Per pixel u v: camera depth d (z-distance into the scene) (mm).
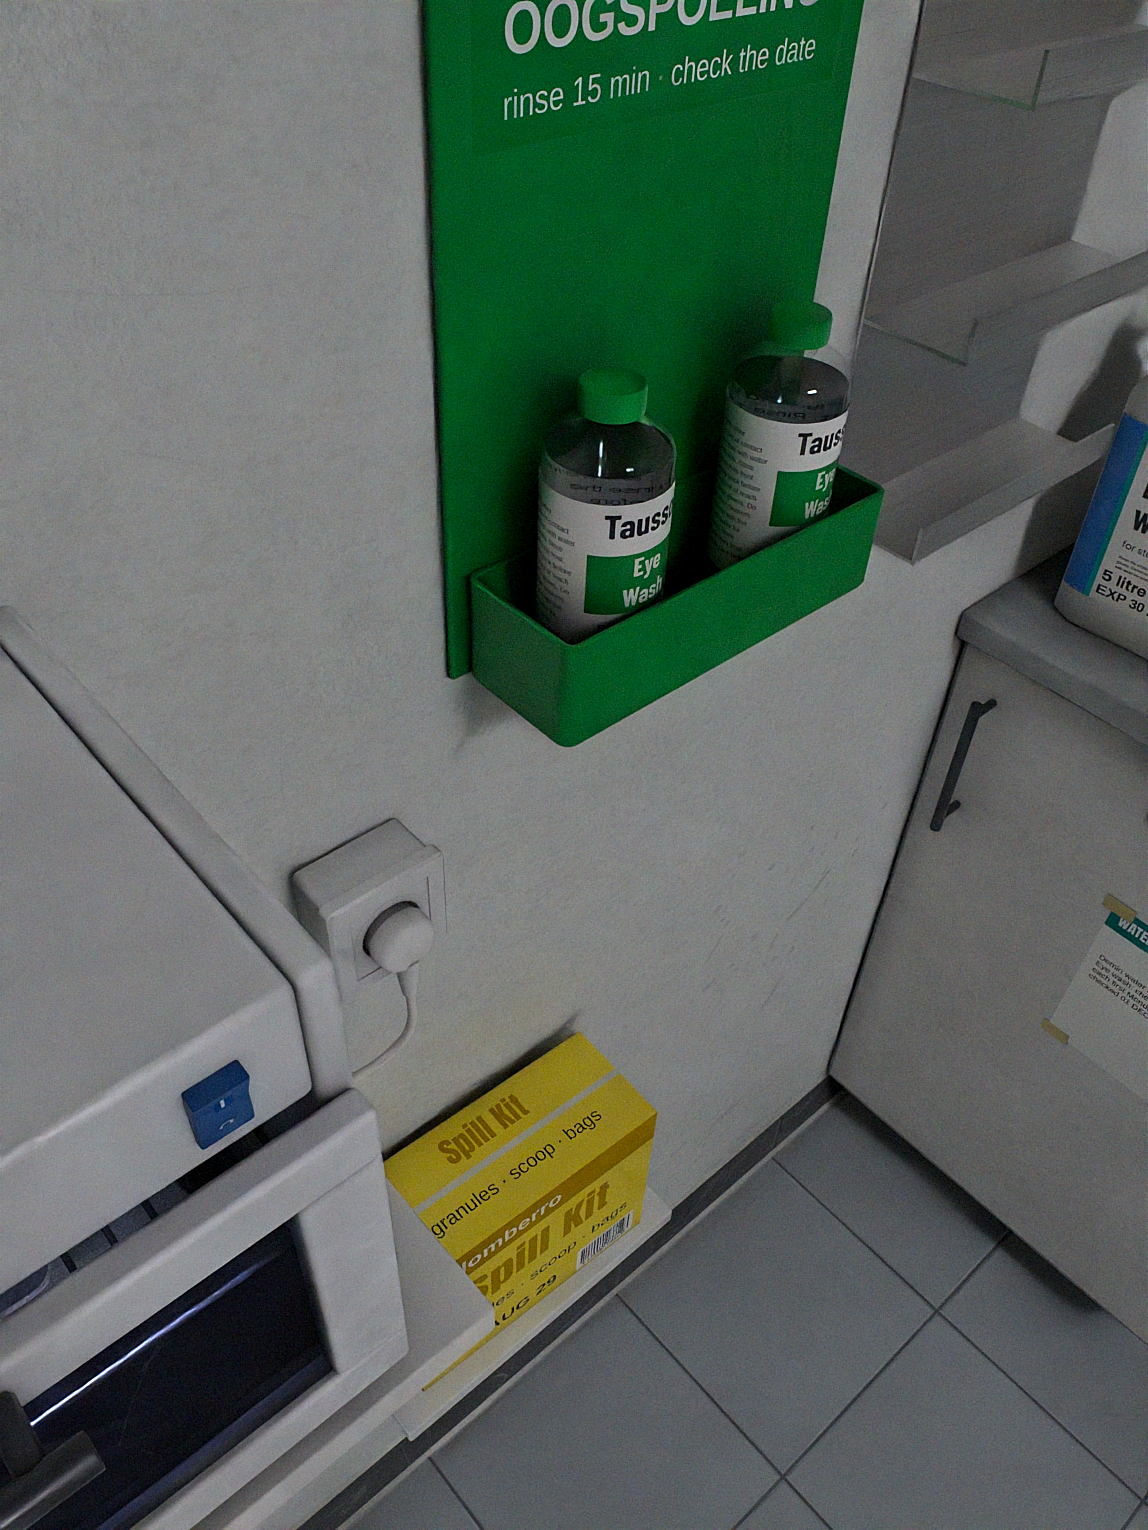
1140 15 823
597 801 900
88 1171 329
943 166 759
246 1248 376
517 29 503
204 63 436
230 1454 457
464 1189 937
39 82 403
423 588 658
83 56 408
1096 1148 1369
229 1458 456
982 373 935
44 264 436
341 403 557
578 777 865
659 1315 1559
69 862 378
